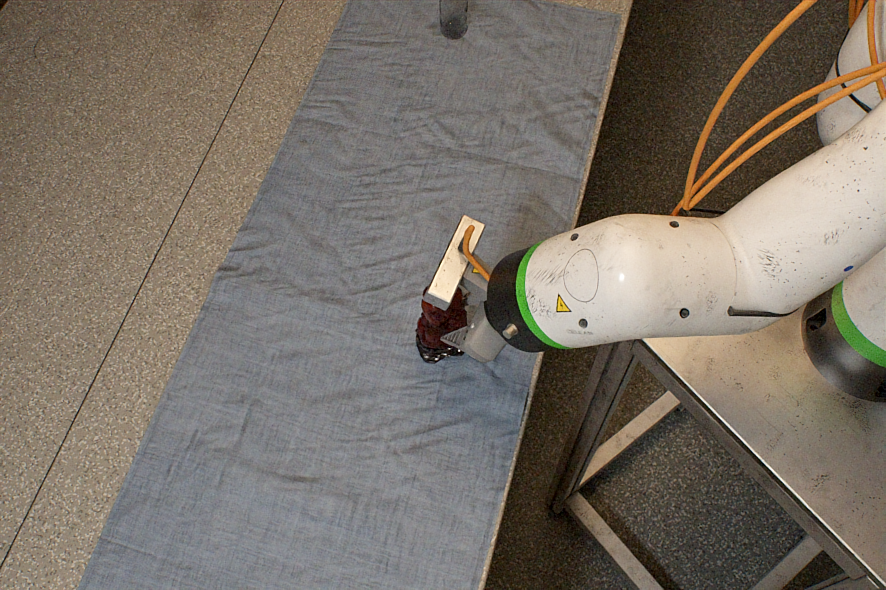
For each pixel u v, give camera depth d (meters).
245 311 1.038
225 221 1.097
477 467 0.948
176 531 0.921
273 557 0.907
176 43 1.235
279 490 0.929
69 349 1.020
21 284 1.061
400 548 0.909
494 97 1.181
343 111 1.173
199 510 0.930
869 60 0.799
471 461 0.951
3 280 1.063
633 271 0.654
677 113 2.307
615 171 2.225
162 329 1.030
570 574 1.774
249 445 0.962
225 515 0.928
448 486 0.939
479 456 0.953
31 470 0.954
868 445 0.930
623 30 1.234
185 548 0.912
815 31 2.431
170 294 1.051
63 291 1.055
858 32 0.809
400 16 1.251
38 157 1.147
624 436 1.762
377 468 0.949
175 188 1.121
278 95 1.189
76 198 1.117
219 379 0.999
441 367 1.001
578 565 1.782
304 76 1.204
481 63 1.208
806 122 2.288
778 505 1.832
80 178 1.131
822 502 0.903
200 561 0.906
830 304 0.939
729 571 1.772
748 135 0.724
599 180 2.213
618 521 1.821
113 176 1.131
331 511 0.920
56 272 1.067
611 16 1.245
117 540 0.917
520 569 1.780
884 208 0.629
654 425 1.791
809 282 0.694
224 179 1.127
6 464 0.958
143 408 0.985
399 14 1.252
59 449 0.967
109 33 1.245
